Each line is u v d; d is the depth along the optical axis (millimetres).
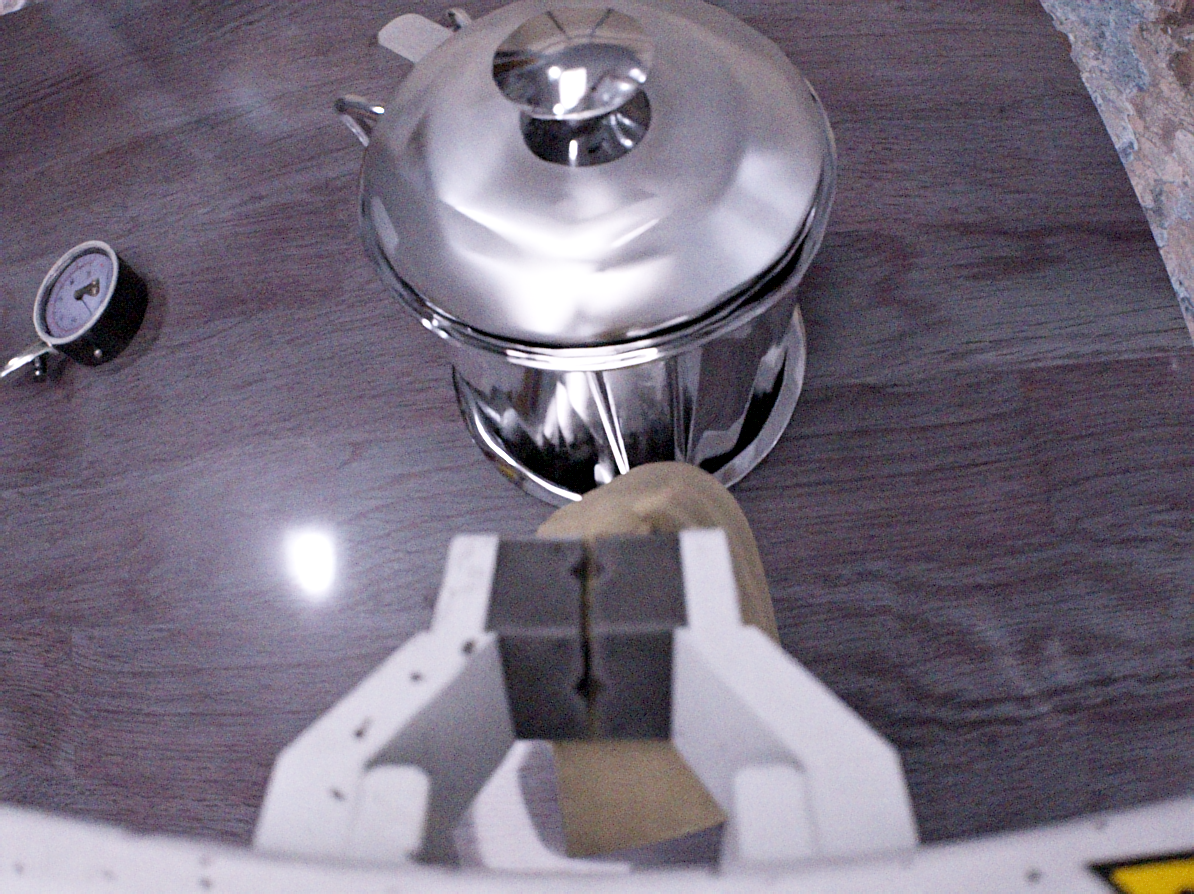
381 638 304
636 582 85
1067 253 321
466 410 321
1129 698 265
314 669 303
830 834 58
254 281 359
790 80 200
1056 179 332
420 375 334
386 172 203
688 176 186
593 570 92
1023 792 261
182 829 288
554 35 177
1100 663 271
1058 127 341
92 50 441
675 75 197
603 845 102
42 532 335
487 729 83
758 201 187
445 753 77
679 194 184
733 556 171
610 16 178
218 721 300
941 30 365
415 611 306
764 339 226
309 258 359
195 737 299
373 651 303
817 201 196
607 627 80
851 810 60
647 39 175
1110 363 304
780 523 301
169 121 403
